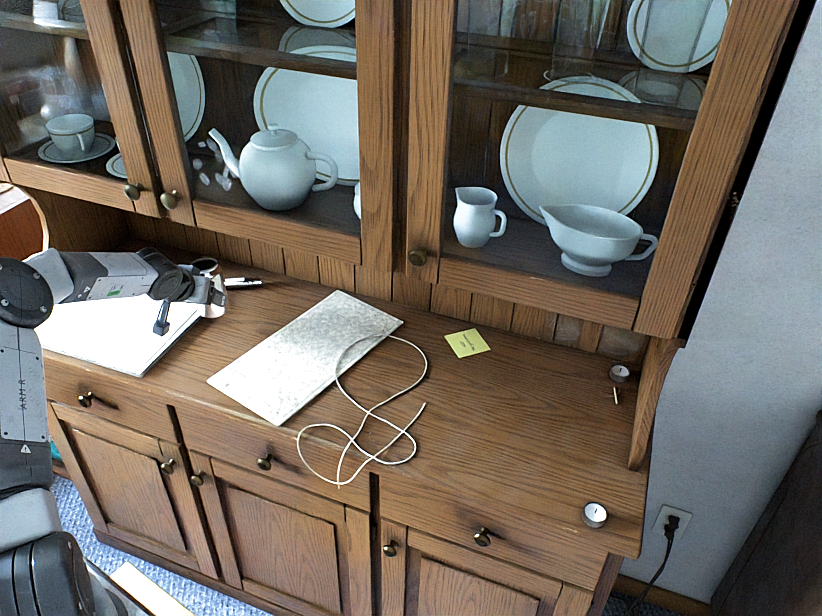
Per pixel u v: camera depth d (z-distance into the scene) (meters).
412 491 1.182
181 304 1.462
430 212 0.953
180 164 1.081
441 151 0.890
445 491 1.096
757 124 0.745
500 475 1.116
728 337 1.271
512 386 1.290
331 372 1.305
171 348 1.361
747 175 0.780
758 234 1.135
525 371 1.326
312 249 1.082
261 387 1.269
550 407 1.246
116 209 1.642
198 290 1.227
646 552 1.723
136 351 1.333
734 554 1.607
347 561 1.443
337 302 1.493
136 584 1.088
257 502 1.425
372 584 1.452
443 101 0.847
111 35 0.982
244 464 1.347
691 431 1.437
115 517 1.764
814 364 1.237
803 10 0.668
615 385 1.298
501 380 1.303
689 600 1.755
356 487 1.242
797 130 1.020
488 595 1.295
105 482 1.658
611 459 1.148
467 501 1.089
